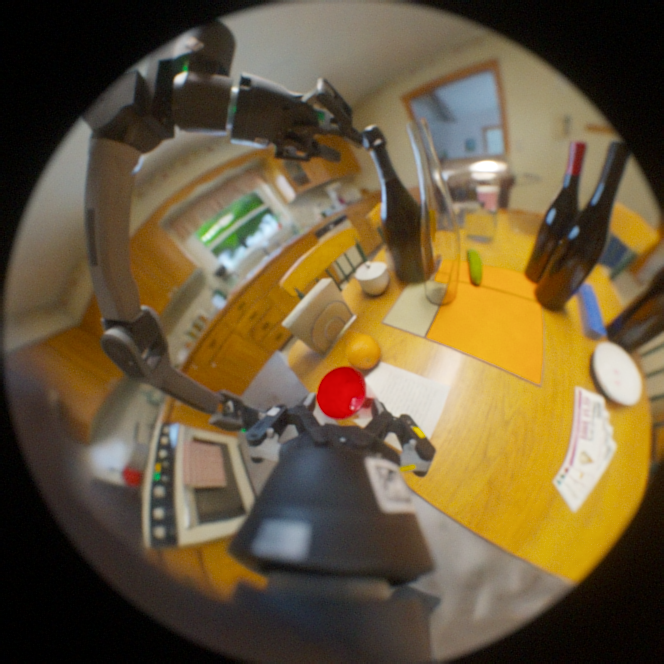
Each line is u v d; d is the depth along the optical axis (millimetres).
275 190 1286
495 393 144
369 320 354
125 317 70
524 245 221
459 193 2638
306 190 1318
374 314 358
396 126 752
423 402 197
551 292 113
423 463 68
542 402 91
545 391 94
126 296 67
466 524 63
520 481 59
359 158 1424
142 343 97
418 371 230
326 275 1720
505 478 74
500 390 141
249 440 71
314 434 81
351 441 85
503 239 277
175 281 828
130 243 385
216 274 1082
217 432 847
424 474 66
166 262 704
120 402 419
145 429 516
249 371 1447
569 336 90
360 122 851
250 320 1294
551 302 119
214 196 847
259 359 1495
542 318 136
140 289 589
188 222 811
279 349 1738
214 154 499
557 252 78
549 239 91
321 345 338
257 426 87
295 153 117
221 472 508
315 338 319
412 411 197
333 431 97
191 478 337
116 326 63
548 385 94
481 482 90
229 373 1282
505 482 71
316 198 1678
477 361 184
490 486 80
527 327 151
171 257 723
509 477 72
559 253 74
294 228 1568
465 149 1563
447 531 82
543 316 137
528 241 217
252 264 1538
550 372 99
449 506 90
